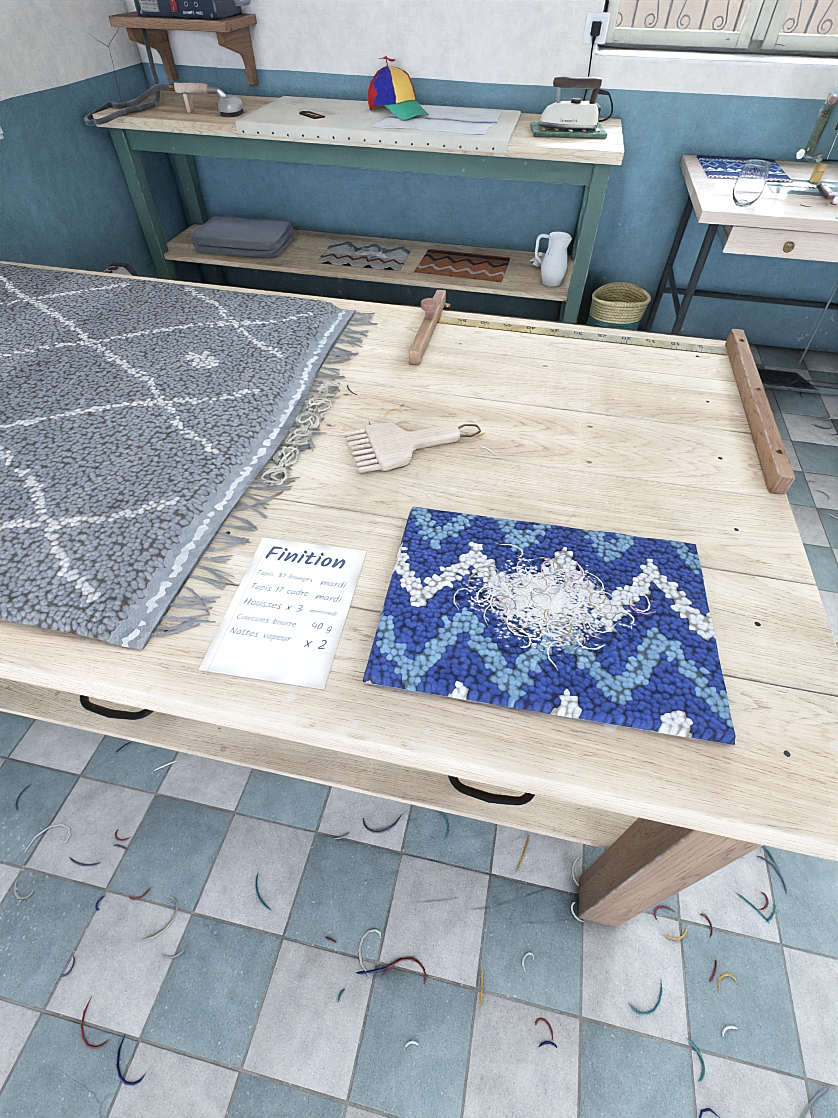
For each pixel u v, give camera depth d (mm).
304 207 2752
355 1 2161
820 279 2519
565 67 2173
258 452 884
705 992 1078
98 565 707
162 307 1184
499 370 1070
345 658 644
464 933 1135
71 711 1221
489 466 878
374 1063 1004
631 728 592
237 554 749
